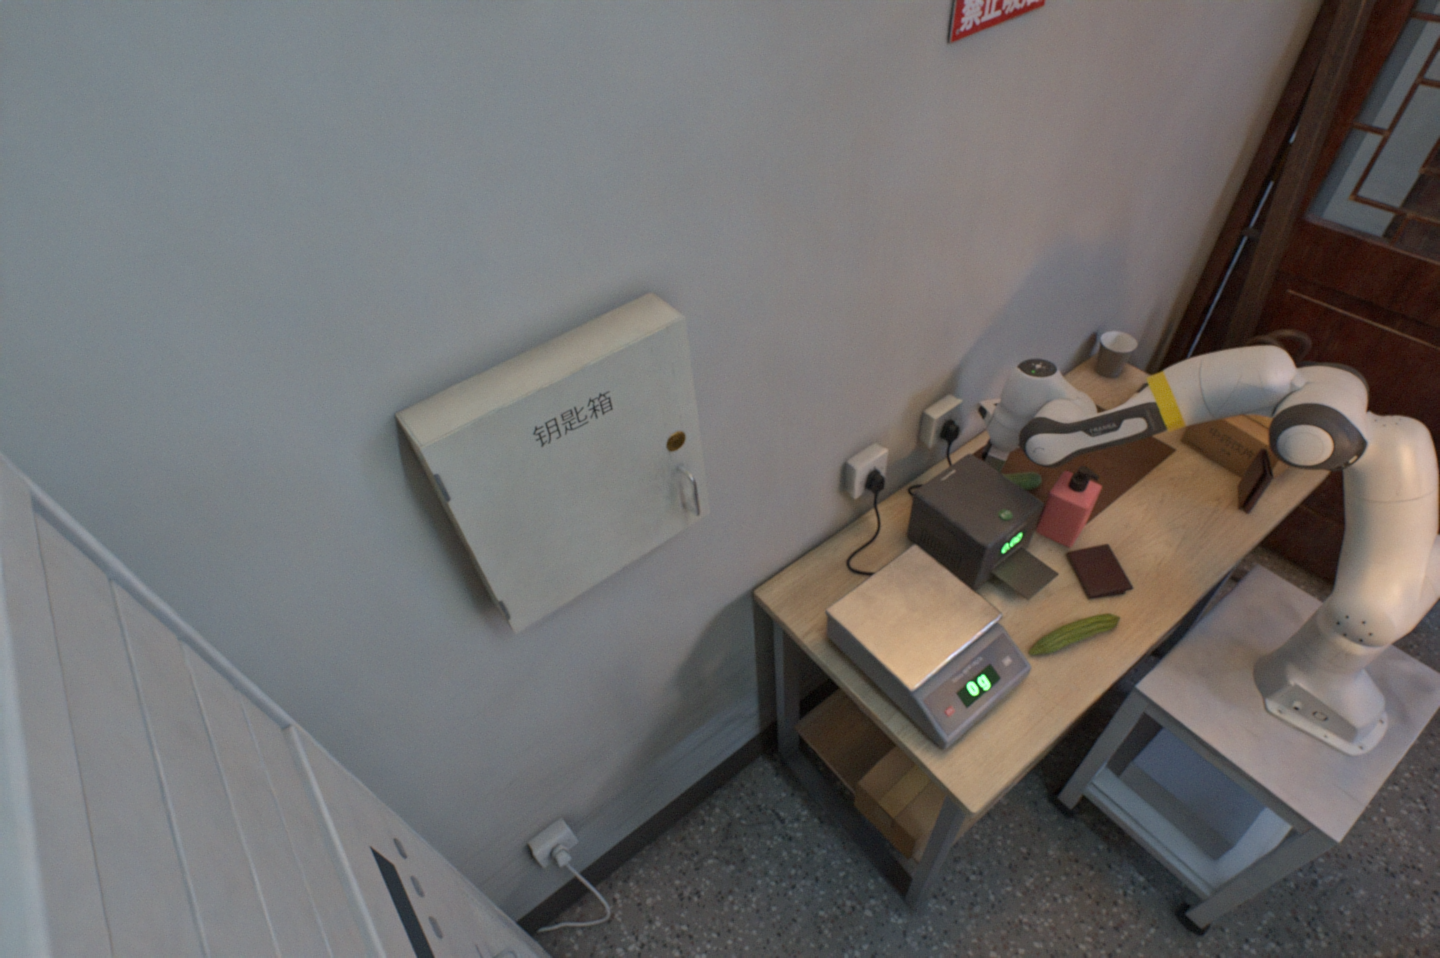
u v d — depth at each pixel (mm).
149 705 578
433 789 1275
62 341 614
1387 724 1427
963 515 1467
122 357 646
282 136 627
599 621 1295
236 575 826
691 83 828
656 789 1844
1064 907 1847
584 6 715
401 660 1055
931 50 1020
